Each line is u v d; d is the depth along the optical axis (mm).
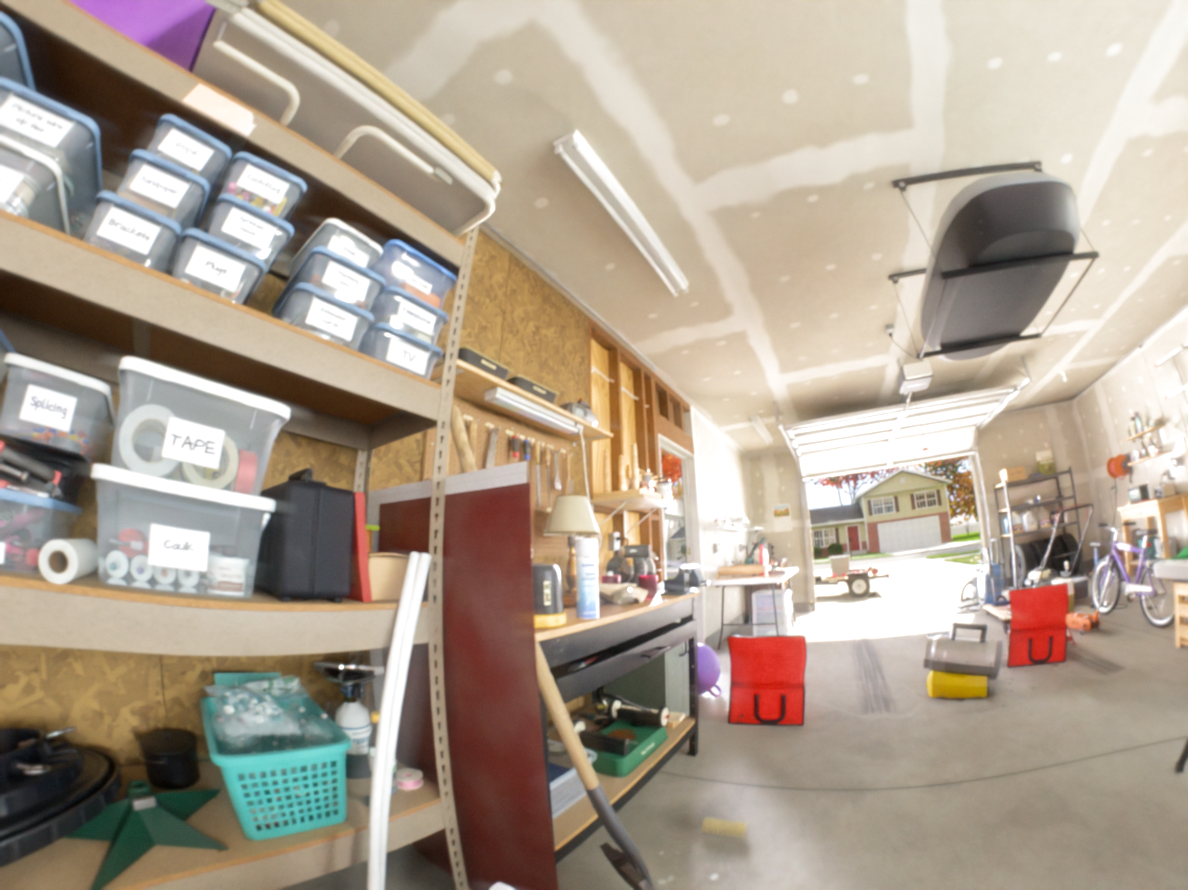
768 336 2971
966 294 1384
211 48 334
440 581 883
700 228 1909
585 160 1422
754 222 1841
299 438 1031
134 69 238
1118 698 750
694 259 2153
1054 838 393
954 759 1024
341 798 546
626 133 1365
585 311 2663
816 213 1728
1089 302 1790
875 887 556
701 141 1390
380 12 715
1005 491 3954
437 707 820
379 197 837
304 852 411
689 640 1829
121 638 297
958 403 3453
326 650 615
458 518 899
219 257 517
